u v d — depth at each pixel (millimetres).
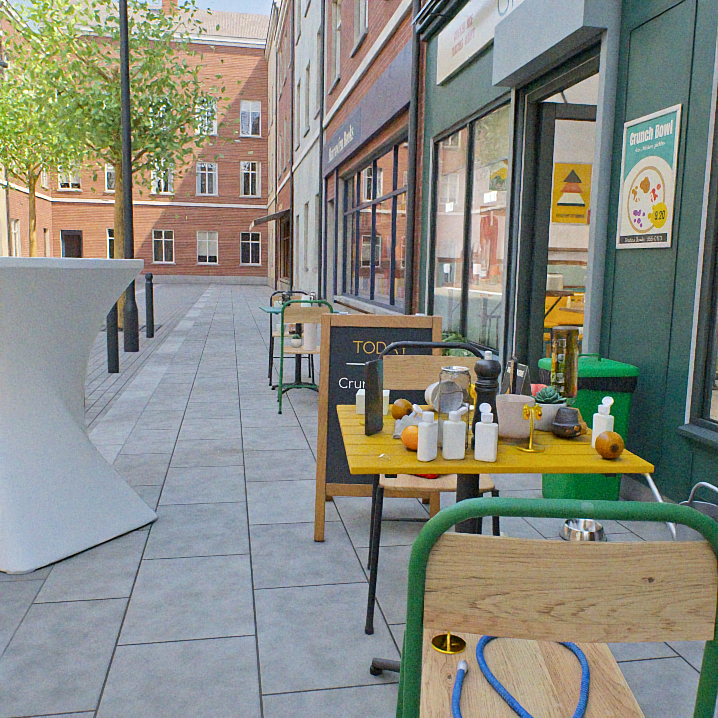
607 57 3427
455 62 5763
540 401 1652
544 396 1658
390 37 8262
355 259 11156
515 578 815
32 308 2501
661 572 812
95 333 2810
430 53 6639
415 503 3290
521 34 4089
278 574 2510
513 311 4724
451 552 824
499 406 1549
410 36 7364
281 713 1736
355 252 11148
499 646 1210
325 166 13275
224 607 2262
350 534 2896
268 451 4144
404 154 10169
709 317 2853
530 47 3968
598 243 3550
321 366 2886
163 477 3606
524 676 1122
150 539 2801
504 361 4812
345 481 2841
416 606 835
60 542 2606
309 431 4659
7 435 2657
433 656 1174
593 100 6597
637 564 808
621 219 3413
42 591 2345
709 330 2856
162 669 1912
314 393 6029
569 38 3575
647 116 3185
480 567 821
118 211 11159
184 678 1873
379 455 1427
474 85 5456
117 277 2655
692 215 2897
